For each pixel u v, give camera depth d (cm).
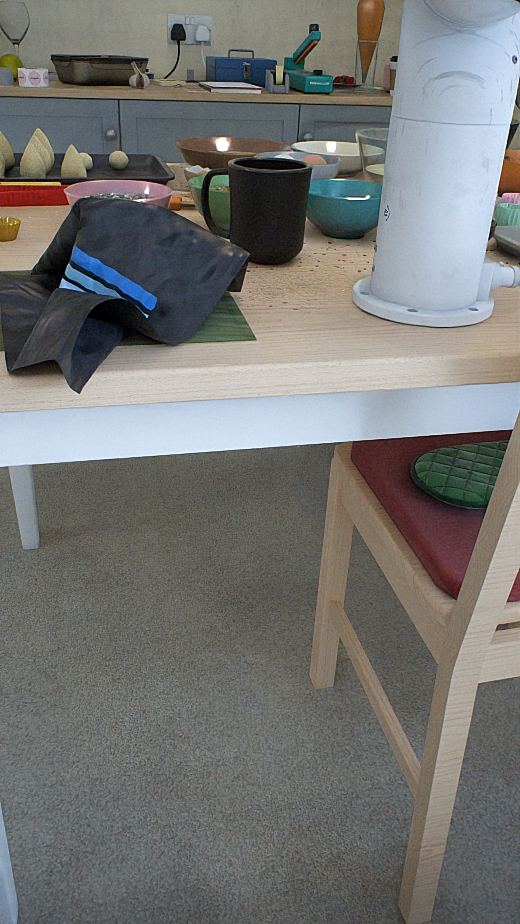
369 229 86.1
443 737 77.9
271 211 72.0
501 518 62.6
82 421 58.8
